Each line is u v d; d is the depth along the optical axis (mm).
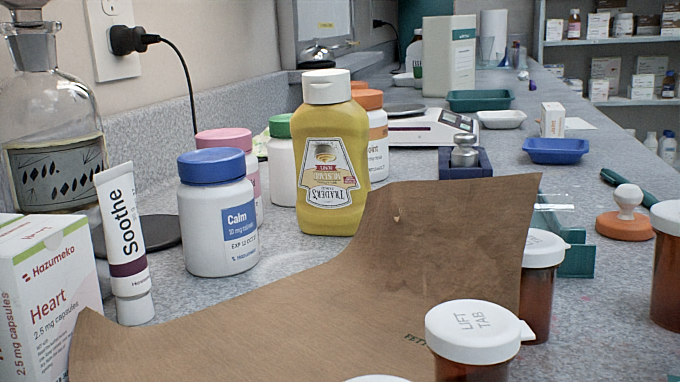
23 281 278
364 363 324
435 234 379
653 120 2714
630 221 485
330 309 386
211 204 431
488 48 2532
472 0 2775
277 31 1187
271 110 1097
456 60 1389
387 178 709
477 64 2315
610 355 323
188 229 443
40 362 290
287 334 358
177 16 792
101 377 313
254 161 541
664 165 704
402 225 402
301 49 1261
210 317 384
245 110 974
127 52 647
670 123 2701
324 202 514
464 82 1439
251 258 459
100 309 341
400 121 844
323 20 1456
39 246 289
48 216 328
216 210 433
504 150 825
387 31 2620
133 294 375
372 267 427
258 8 1082
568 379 303
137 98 703
